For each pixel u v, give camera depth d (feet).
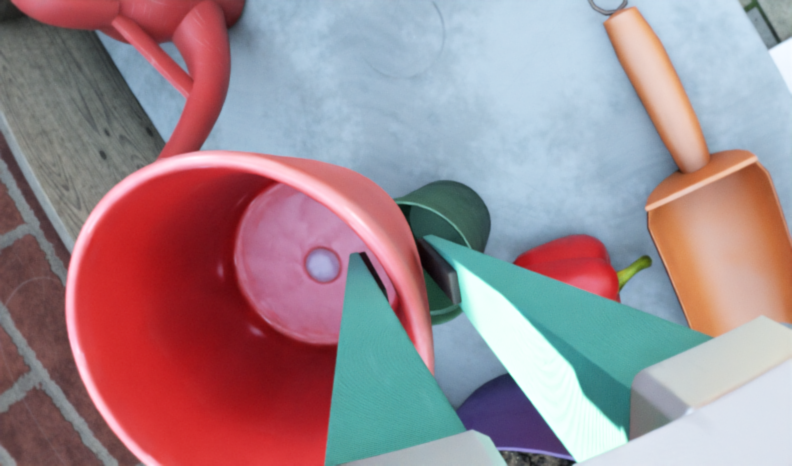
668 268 1.130
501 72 1.289
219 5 1.364
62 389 1.247
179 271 0.631
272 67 1.526
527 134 1.323
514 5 1.212
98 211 0.433
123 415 0.501
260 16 1.478
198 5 1.296
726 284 1.230
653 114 1.101
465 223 1.243
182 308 0.638
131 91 1.777
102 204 0.430
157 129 1.797
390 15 1.338
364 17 1.366
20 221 1.362
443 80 1.353
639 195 1.265
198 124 1.129
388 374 0.243
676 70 1.119
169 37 1.301
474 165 1.408
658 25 1.097
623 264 1.346
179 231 0.599
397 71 1.390
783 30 3.112
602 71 1.192
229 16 1.440
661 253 1.125
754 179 1.054
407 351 0.264
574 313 0.265
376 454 0.181
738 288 1.224
